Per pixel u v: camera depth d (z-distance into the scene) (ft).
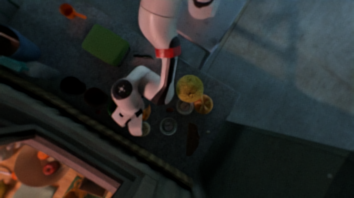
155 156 3.245
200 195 3.068
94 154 2.536
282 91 6.247
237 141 3.314
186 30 3.613
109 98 3.397
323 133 6.145
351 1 6.405
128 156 3.009
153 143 3.333
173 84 2.141
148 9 1.622
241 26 6.412
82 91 3.288
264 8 6.442
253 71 6.304
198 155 3.309
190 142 3.283
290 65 6.302
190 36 3.604
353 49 6.309
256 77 6.289
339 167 1.465
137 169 2.600
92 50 3.138
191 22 3.622
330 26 6.368
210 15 3.592
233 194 2.481
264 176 2.093
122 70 3.429
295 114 6.192
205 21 3.620
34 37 3.486
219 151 3.900
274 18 6.415
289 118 6.186
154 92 2.088
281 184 1.812
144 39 3.463
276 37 6.371
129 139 3.328
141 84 2.132
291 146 1.964
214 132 3.333
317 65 6.291
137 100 2.128
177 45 1.831
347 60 6.289
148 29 1.726
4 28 3.096
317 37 6.352
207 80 3.398
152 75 2.161
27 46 3.136
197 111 3.277
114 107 3.314
